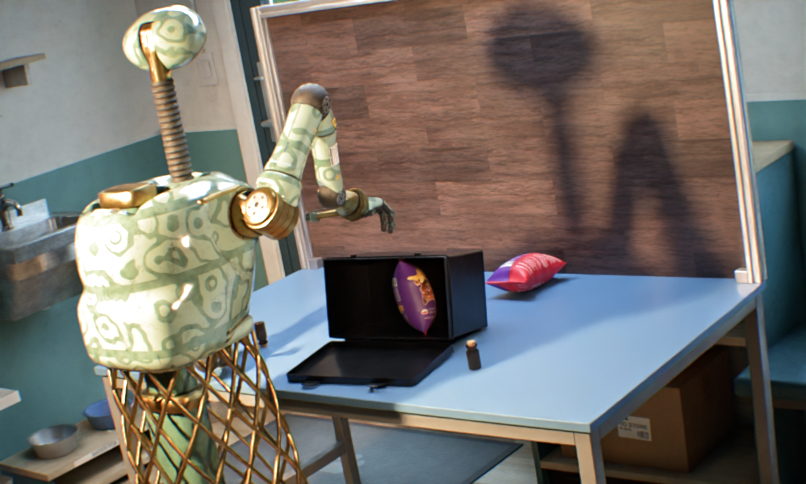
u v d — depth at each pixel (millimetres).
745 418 3608
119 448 4457
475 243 3278
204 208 2334
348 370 2721
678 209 2903
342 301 2908
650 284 2941
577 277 3095
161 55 2379
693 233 2898
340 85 3385
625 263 3030
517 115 3086
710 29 2723
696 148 2830
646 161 2915
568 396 2385
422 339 2756
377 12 3241
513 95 3076
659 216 2938
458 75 3153
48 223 4267
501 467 3896
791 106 3273
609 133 2951
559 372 2512
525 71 3035
